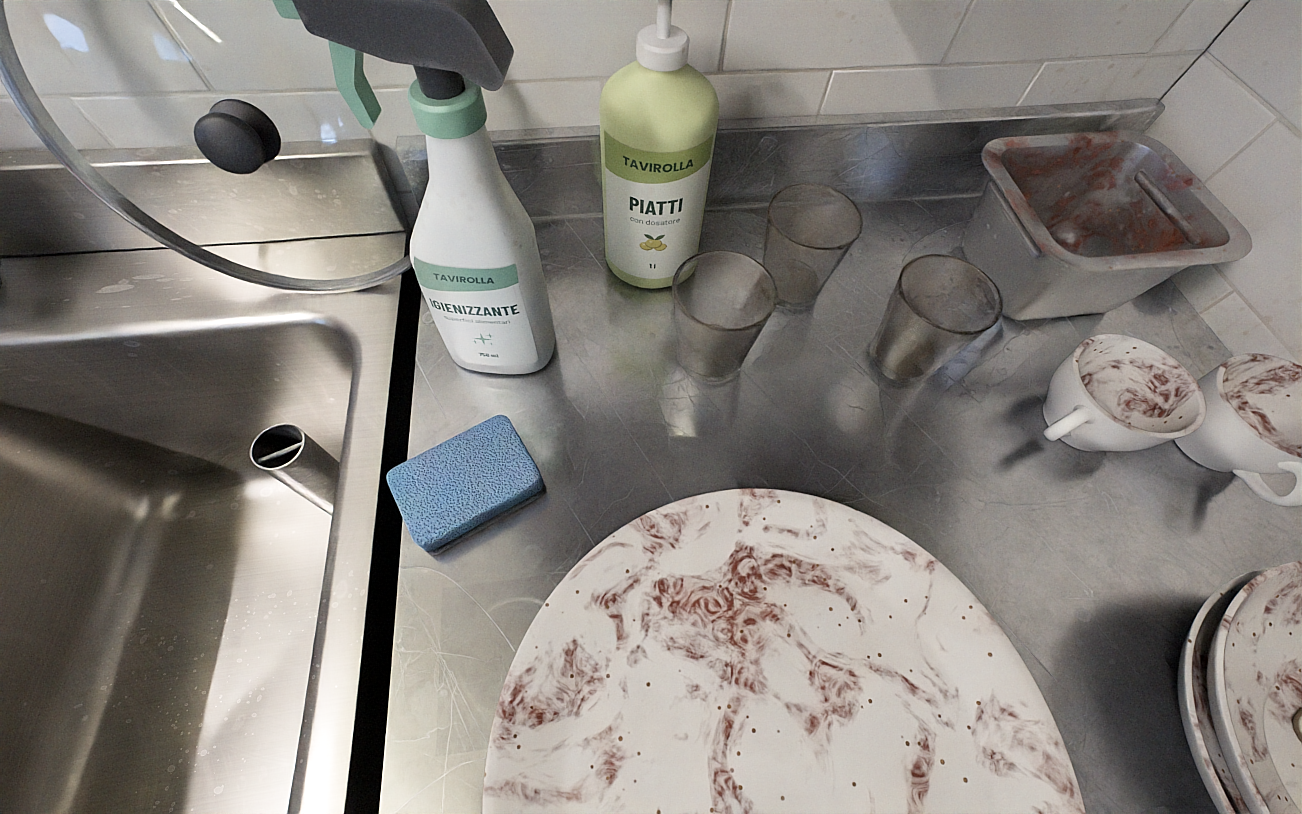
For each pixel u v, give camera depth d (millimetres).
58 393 527
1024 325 514
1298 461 389
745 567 370
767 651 345
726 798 306
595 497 414
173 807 549
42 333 467
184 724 583
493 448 398
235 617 635
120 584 639
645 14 420
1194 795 337
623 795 305
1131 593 395
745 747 319
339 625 363
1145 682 367
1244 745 319
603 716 324
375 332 479
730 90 483
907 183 578
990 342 502
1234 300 509
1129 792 336
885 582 366
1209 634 361
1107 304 501
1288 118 462
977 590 391
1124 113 539
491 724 339
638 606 355
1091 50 498
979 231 518
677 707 327
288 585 655
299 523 692
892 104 517
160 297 489
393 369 468
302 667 613
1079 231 559
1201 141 523
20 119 427
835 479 429
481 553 390
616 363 474
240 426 618
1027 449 449
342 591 373
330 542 391
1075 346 504
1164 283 547
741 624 352
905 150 540
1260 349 494
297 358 530
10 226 477
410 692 346
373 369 461
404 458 473
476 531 394
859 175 560
